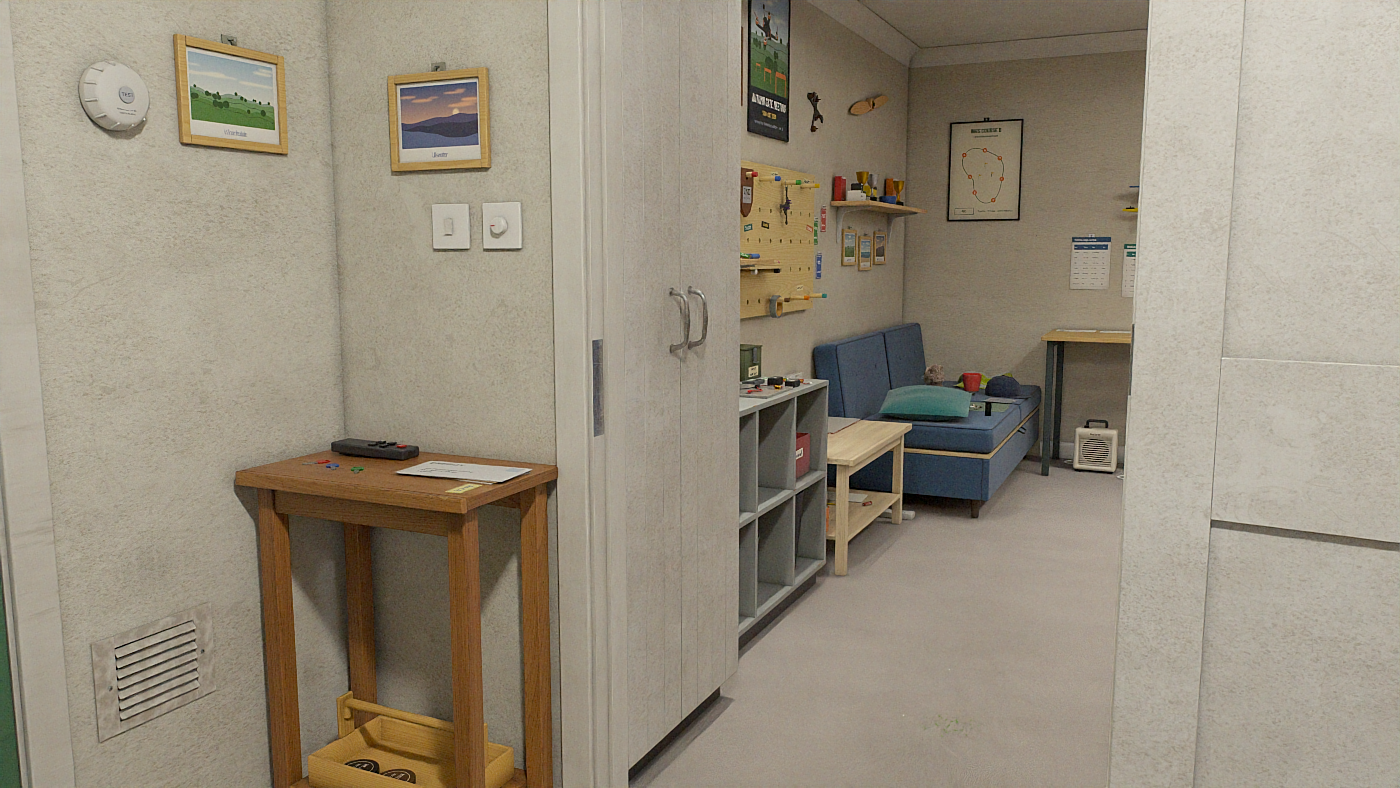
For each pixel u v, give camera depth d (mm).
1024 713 2710
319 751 2006
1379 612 1312
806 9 4563
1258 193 1334
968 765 2435
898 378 5742
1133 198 5772
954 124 6133
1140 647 1466
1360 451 1294
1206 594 1420
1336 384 1300
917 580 3814
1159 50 1368
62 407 1626
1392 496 1280
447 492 1735
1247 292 1354
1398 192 1253
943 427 4661
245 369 1939
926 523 4619
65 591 1647
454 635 1765
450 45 1948
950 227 6221
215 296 1871
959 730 2614
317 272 2086
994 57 5992
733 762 2450
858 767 2426
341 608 2199
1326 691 1354
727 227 2564
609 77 1877
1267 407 1345
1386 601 1306
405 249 2052
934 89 6164
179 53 1763
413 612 2157
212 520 1891
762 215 4126
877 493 4590
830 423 4534
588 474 1923
